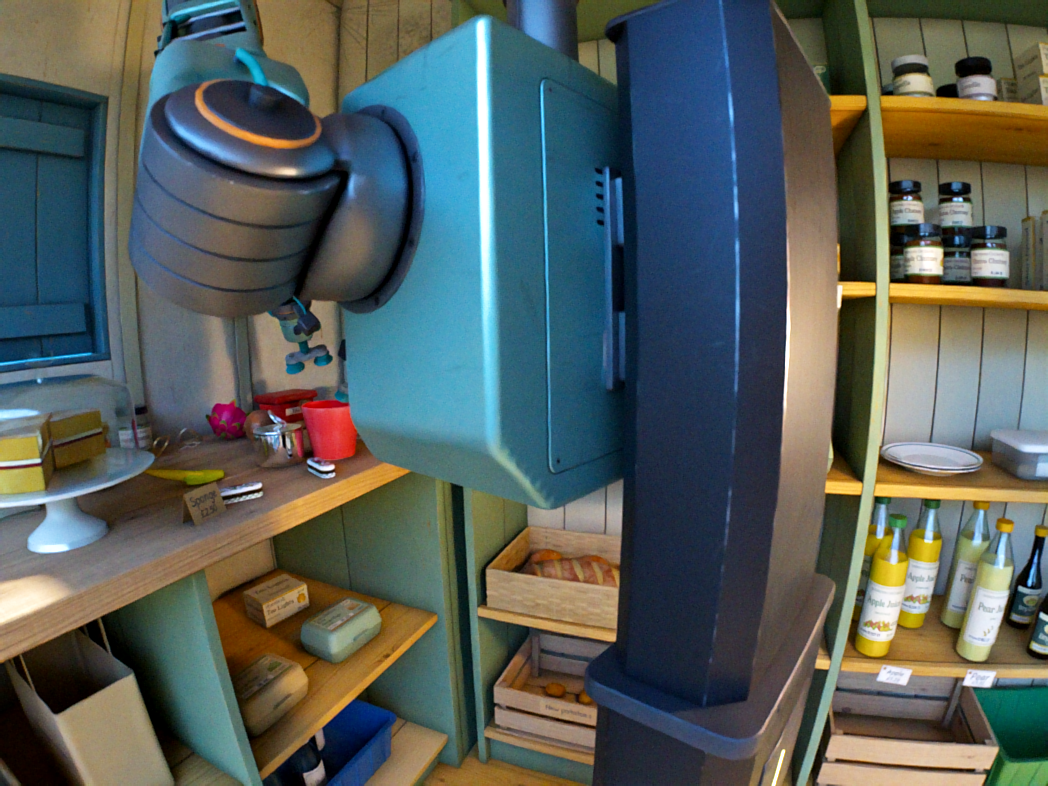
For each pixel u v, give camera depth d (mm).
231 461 911
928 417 990
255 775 630
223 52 252
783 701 275
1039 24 709
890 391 1019
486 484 315
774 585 270
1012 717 903
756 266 229
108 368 916
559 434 297
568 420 302
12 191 722
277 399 1219
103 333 901
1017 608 822
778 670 291
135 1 821
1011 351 889
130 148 895
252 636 1028
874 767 855
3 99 665
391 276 298
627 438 298
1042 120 590
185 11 354
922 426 998
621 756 294
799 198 243
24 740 614
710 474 252
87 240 887
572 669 1396
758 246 227
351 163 249
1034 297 640
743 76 214
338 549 1248
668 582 276
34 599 387
